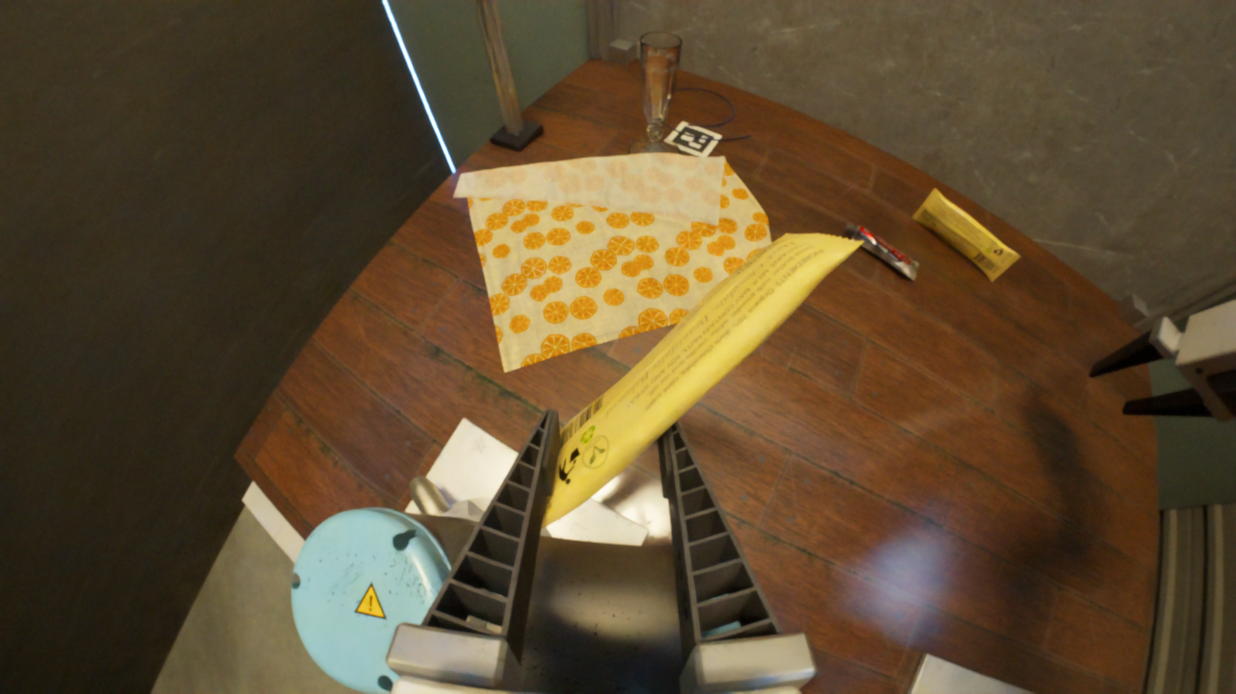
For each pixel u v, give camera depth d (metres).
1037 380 0.409
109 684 0.580
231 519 0.990
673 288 0.453
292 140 0.774
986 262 0.455
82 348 0.474
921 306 0.450
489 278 0.459
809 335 0.433
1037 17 0.283
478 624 0.149
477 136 1.150
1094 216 0.408
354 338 0.431
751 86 0.610
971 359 0.421
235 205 0.713
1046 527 0.333
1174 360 0.471
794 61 0.530
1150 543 0.306
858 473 0.372
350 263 1.154
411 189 1.250
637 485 0.372
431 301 0.450
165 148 0.507
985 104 0.409
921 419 0.392
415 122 1.111
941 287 0.463
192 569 0.862
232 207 0.708
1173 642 0.552
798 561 0.340
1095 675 0.253
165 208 0.558
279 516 0.347
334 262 1.090
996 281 0.471
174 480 0.763
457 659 0.072
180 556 0.813
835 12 0.431
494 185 0.516
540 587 0.162
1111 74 0.270
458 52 0.860
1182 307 0.363
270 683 0.811
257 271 0.847
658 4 0.548
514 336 0.430
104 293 0.492
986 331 0.437
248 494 0.354
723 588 0.110
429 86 1.023
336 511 0.352
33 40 0.227
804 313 0.444
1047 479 0.356
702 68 0.624
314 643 0.132
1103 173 0.358
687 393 0.132
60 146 0.330
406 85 0.999
